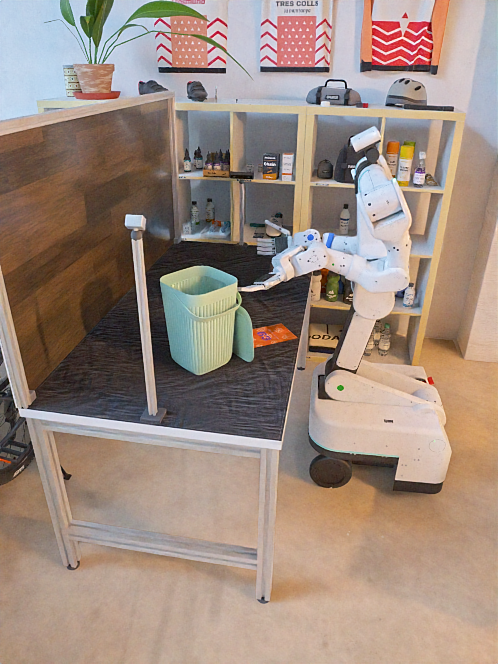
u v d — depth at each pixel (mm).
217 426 1460
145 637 1661
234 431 1441
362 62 2785
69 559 1847
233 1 2791
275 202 3281
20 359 1459
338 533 2050
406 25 2678
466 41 2688
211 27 2821
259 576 1709
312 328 3375
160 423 1467
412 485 2173
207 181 3293
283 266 1801
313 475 2234
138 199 2300
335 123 2998
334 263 1800
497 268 2950
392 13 2660
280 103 2656
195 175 2822
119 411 1513
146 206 2406
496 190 2880
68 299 1762
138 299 1308
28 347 1546
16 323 1473
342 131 3012
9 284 1423
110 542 1762
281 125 3056
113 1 2661
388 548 1988
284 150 3121
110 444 2502
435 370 3143
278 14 2750
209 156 2756
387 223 1655
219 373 1703
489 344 3178
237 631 1686
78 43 3030
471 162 2966
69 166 1680
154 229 2544
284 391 1617
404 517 2126
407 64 2774
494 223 2867
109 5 2655
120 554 1945
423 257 2790
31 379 1578
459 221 3135
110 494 2215
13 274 1437
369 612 1751
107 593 1799
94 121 1818
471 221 3122
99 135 1867
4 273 1396
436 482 2146
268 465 1484
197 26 2832
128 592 1805
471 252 3210
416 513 2145
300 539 2023
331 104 2615
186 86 3044
